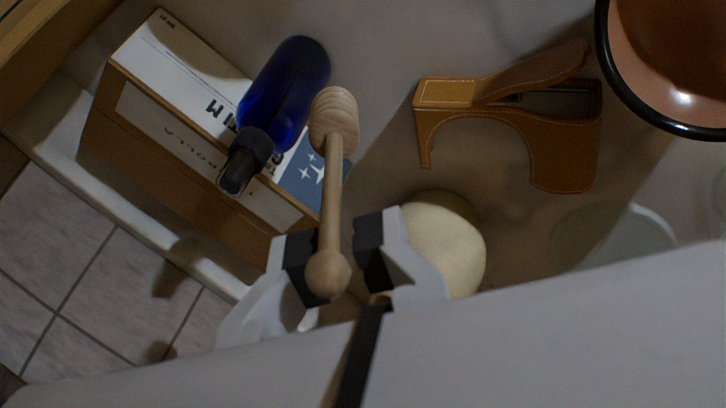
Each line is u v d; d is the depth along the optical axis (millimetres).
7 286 459
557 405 98
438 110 399
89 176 528
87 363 481
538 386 102
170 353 530
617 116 398
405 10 392
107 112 450
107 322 505
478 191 491
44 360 458
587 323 108
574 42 359
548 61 364
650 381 96
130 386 133
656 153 408
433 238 452
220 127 442
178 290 557
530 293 117
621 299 109
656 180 425
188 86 439
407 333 119
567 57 352
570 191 401
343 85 455
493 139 446
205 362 132
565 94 399
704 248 111
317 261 145
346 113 211
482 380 106
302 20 423
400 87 439
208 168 459
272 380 121
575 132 363
